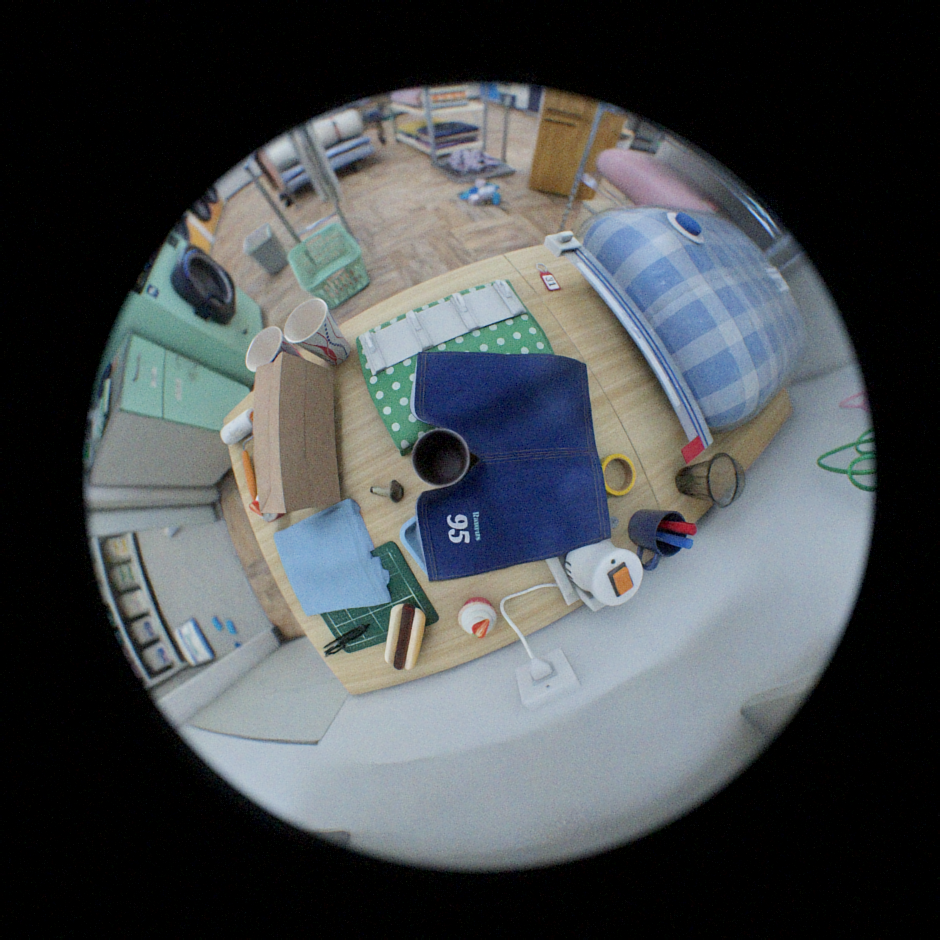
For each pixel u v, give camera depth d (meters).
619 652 0.294
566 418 0.449
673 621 0.281
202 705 0.415
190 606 1.142
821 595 0.111
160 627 1.006
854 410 0.196
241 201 1.313
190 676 0.836
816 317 0.356
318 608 0.422
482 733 0.256
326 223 1.258
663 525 0.379
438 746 0.251
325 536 0.434
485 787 0.162
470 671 0.421
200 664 1.117
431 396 0.407
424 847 0.082
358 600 0.427
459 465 0.446
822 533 0.163
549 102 0.440
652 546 0.368
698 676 0.175
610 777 0.123
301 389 0.344
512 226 1.252
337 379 0.457
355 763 0.230
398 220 1.253
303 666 0.699
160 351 0.483
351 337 0.460
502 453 0.448
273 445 0.310
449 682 0.408
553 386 0.427
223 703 0.455
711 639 0.207
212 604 1.149
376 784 0.185
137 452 0.472
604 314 0.465
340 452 0.452
